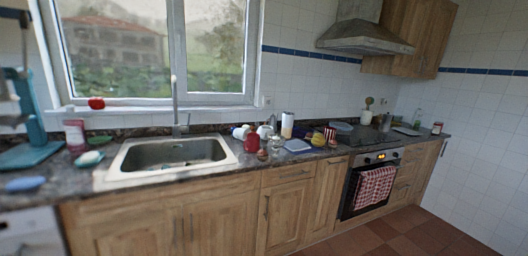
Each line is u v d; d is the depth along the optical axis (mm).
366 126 1994
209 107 1437
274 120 1551
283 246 1369
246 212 1127
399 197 1967
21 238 680
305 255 1537
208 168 943
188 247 1020
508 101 1631
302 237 1437
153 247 933
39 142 956
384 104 2278
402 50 1461
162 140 1201
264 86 1570
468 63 1837
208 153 1338
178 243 986
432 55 1911
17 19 909
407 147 1746
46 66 1011
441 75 2025
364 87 2095
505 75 1638
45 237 711
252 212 1145
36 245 706
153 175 847
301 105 1792
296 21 1526
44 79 1007
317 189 1348
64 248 753
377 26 1526
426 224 1990
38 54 972
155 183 807
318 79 1790
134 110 1190
